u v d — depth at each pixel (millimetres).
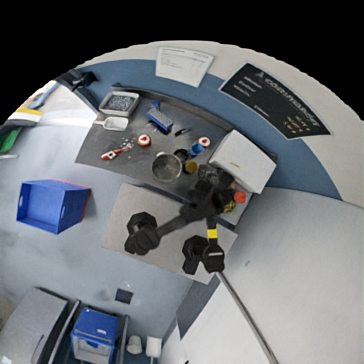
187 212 502
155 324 2651
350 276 524
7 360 774
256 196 1528
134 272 2085
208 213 496
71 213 1180
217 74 213
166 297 2379
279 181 1068
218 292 1588
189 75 254
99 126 560
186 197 920
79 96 337
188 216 515
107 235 1001
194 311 1932
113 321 2163
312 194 831
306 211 885
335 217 645
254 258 1349
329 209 689
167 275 2185
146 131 650
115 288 2168
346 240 567
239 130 630
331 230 675
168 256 1160
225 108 473
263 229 1322
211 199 502
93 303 2246
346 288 538
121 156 714
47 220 1087
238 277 1491
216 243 731
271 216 1251
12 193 1054
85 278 2005
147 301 2369
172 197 1659
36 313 1505
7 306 1947
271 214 1255
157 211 977
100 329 1931
